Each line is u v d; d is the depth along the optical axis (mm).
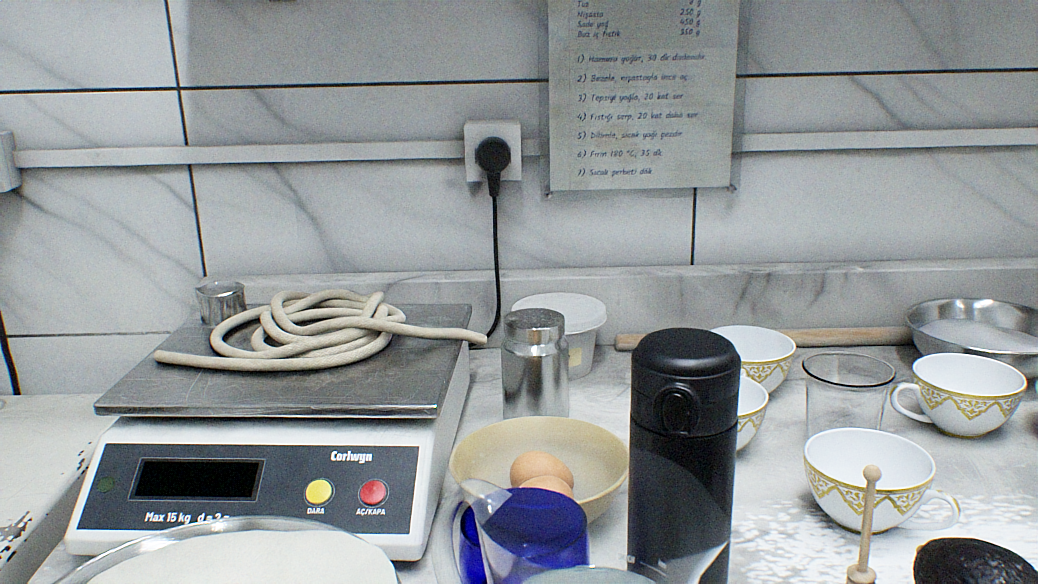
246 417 789
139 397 772
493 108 1074
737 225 1125
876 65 1064
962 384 939
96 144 1082
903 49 1058
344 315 933
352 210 1112
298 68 1056
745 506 788
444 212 1115
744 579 694
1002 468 839
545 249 1132
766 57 1059
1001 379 914
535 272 1120
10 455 963
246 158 1077
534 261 1137
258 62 1053
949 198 1117
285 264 1134
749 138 1077
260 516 635
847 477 791
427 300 1108
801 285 1107
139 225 1115
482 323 1118
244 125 1077
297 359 814
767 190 1111
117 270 1134
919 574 625
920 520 762
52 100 1064
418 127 1080
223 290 960
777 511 780
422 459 736
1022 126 1089
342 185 1102
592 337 1034
